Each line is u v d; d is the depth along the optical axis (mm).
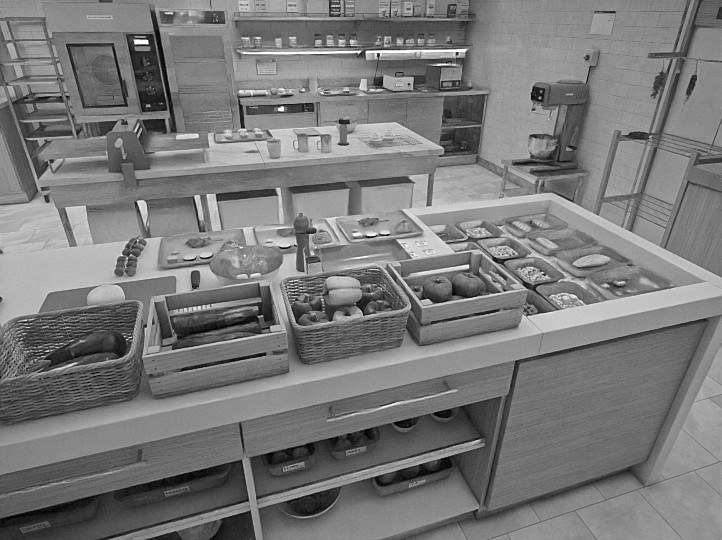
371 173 3099
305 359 1119
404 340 1220
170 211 2931
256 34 5083
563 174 4074
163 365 985
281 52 4988
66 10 3892
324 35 5294
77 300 1355
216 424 1058
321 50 5097
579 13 4026
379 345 1169
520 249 1831
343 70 5532
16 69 4592
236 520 1599
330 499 1641
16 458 941
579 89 3916
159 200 2914
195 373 1019
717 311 1461
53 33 3958
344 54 5453
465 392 1318
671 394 1669
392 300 1248
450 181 5315
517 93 4979
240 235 1782
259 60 5203
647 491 1864
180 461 1115
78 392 1011
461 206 2076
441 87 5337
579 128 4211
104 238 2891
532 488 1676
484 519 1756
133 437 1005
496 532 1713
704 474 1935
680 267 1587
